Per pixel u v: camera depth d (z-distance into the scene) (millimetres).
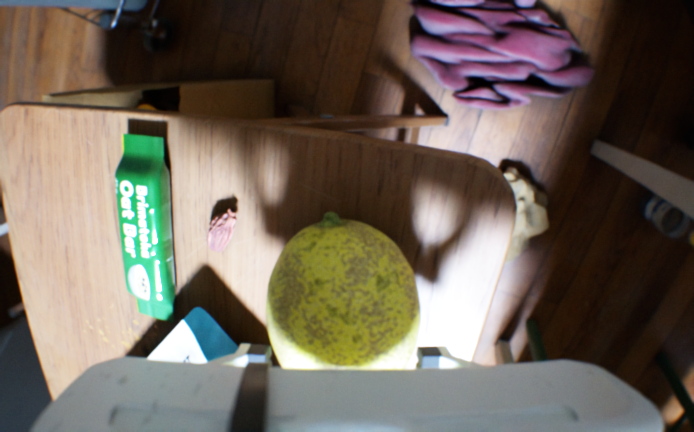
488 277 219
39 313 328
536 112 769
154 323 290
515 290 906
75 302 307
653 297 828
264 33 838
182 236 256
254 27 837
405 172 211
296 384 140
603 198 790
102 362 146
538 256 867
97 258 282
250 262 251
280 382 141
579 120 751
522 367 149
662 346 860
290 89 869
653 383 898
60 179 267
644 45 664
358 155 213
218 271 259
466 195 207
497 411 119
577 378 134
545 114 765
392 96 827
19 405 869
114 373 138
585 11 675
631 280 830
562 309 894
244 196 236
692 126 687
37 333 340
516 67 685
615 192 779
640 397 106
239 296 261
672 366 816
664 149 720
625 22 659
